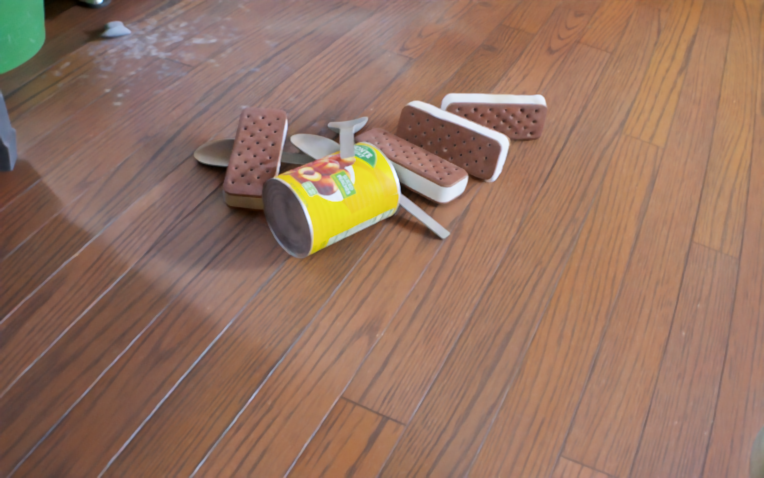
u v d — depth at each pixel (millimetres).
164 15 1049
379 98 923
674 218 805
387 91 937
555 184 827
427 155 800
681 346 663
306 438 557
